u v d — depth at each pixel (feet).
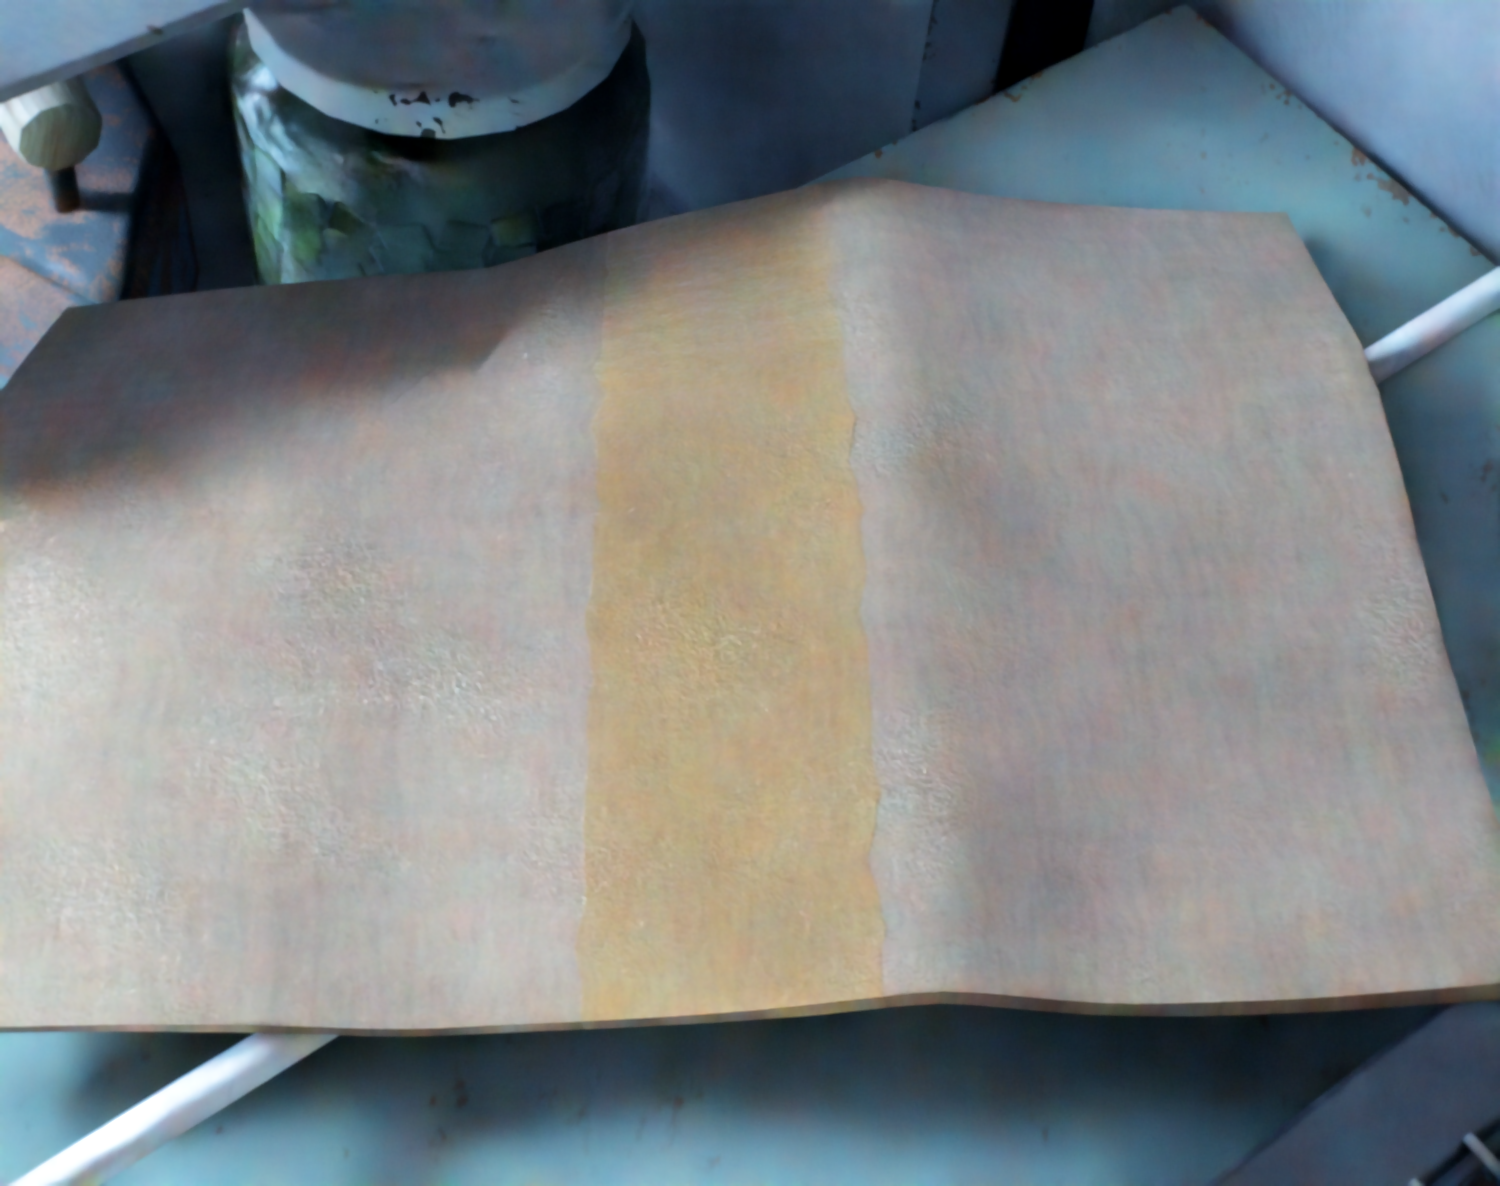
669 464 1.340
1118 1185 1.241
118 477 1.358
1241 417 1.430
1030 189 1.680
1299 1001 1.151
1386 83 1.710
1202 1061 1.287
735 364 1.427
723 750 1.221
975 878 1.173
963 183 1.678
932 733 1.221
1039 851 1.194
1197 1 1.838
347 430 1.378
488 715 1.235
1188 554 1.349
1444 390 1.599
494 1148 1.223
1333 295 1.644
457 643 1.255
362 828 1.200
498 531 1.294
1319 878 1.202
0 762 1.198
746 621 1.265
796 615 1.268
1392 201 1.705
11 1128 1.207
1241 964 1.164
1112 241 1.598
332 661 1.242
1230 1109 1.272
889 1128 1.248
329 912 1.176
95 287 2.271
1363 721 1.279
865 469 1.341
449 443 1.360
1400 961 1.161
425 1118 1.229
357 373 1.465
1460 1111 1.122
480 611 1.265
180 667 1.230
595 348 1.464
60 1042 1.237
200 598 1.257
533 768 1.219
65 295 2.306
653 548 1.291
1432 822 1.230
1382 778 1.252
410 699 1.238
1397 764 1.259
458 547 1.288
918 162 1.687
